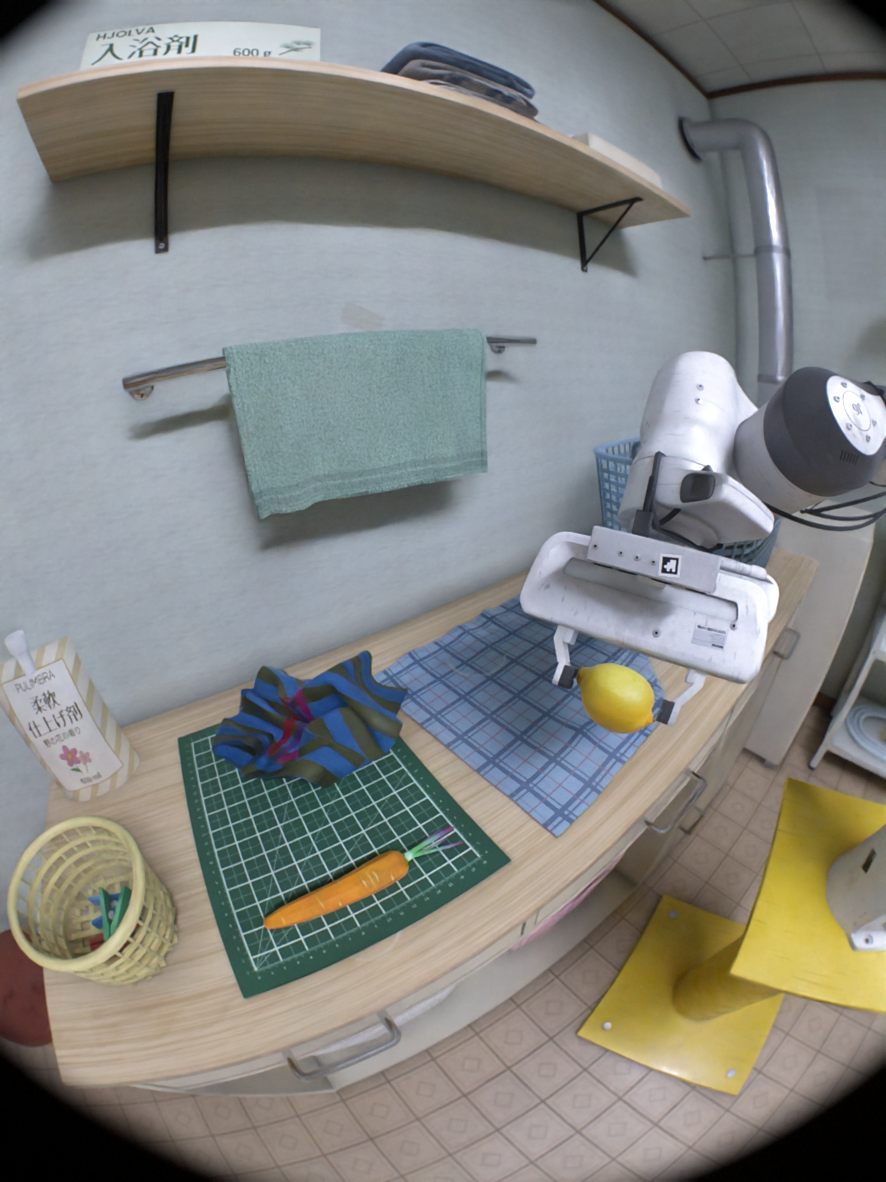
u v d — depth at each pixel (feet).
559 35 1.578
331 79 0.796
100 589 1.403
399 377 1.635
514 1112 1.109
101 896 0.724
